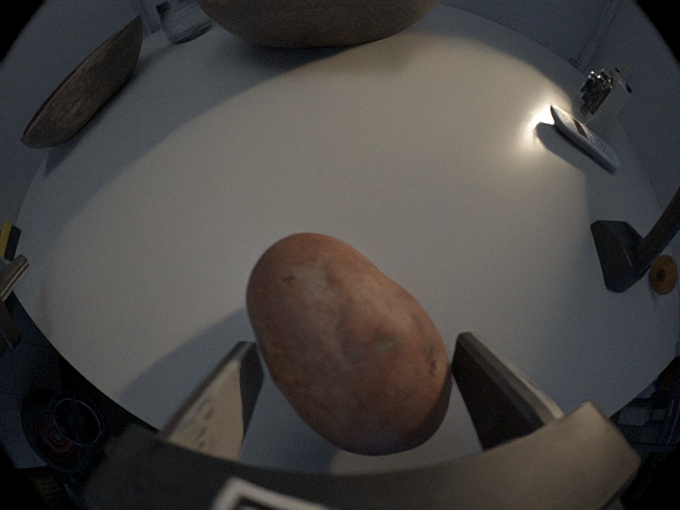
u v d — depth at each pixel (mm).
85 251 140
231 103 186
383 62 208
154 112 195
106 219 149
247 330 124
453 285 131
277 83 194
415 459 98
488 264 135
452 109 182
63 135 175
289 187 152
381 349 68
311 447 102
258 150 164
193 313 126
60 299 124
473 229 142
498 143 169
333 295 76
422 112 178
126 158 173
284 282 80
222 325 124
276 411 109
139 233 144
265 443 102
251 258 137
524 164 163
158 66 251
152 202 152
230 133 172
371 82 192
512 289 129
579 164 171
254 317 83
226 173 158
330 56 212
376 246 139
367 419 62
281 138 167
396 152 162
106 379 106
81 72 121
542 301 125
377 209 146
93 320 120
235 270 134
